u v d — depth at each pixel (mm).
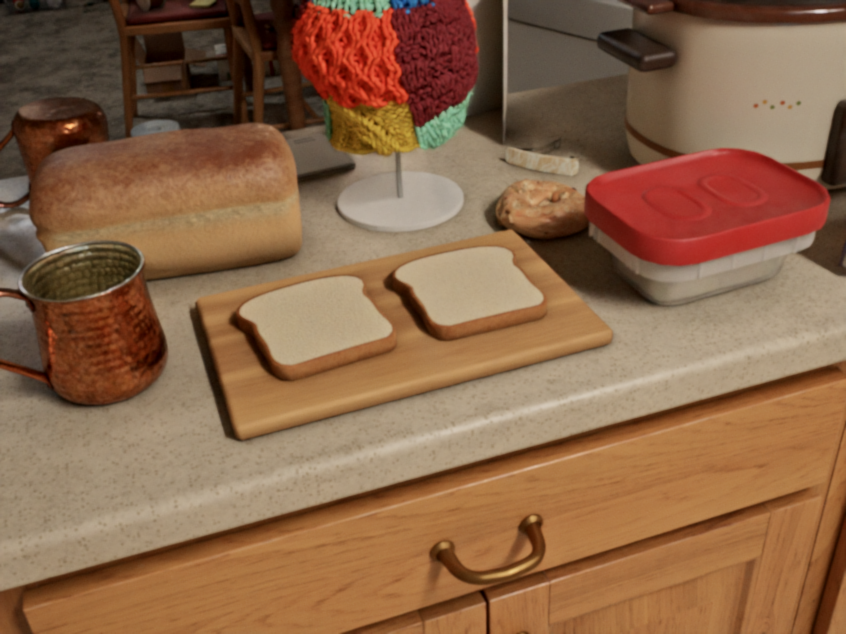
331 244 901
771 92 845
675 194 790
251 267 871
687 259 720
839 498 919
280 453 649
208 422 681
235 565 671
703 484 803
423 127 859
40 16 5225
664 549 832
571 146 1071
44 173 791
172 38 4134
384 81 817
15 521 605
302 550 685
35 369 695
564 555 789
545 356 718
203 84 4117
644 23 903
